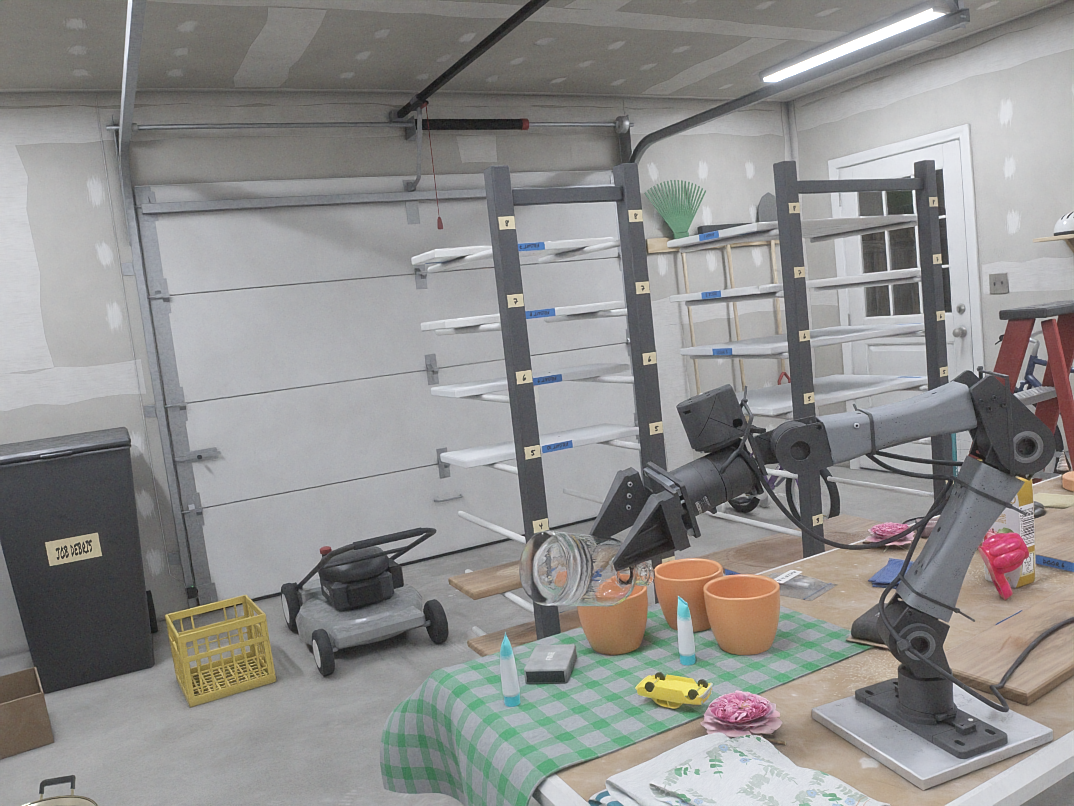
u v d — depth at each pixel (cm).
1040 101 430.6
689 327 558.0
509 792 106.3
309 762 260.9
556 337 505.4
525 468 166.8
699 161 555.0
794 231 195.7
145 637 352.2
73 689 338.6
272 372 430.9
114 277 400.4
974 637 124.1
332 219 440.9
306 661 344.7
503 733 115.4
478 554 476.4
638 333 177.5
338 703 301.7
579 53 424.5
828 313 584.4
